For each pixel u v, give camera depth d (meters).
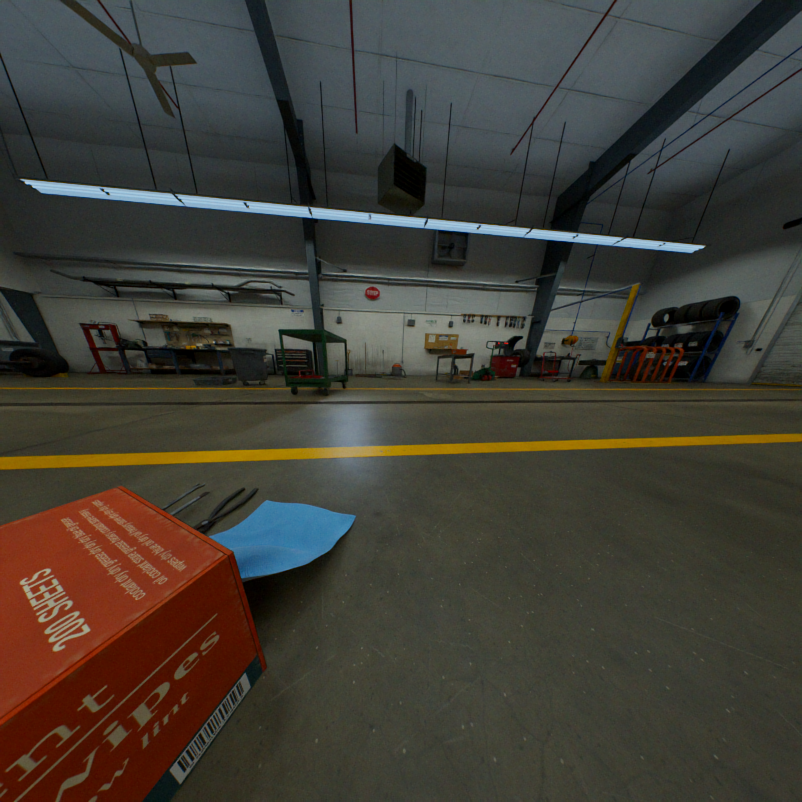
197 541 0.188
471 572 0.345
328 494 0.546
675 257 6.343
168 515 0.219
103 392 2.253
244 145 4.657
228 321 5.870
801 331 4.418
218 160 4.930
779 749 0.188
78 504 0.233
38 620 0.129
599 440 0.983
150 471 0.647
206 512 0.474
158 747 0.149
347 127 4.305
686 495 0.564
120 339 5.418
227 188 5.101
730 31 3.091
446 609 0.292
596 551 0.388
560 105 3.948
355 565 0.354
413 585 0.323
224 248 5.463
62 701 0.107
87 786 0.119
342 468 0.683
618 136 4.439
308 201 4.660
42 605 0.137
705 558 0.377
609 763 0.180
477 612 0.289
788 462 0.777
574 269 6.594
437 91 3.766
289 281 5.851
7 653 0.114
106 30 2.524
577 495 0.557
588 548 0.394
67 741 0.110
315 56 3.371
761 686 0.225
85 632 0.124
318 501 0.517
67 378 3.931
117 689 0.125
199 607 0.160
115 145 4.664
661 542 0.410
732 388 3.897
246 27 3.102
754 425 1.294
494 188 5.659
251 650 0.211
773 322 4.757
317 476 0.632
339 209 4.192
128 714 0.131
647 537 0.422
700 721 0.202
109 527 0.202
